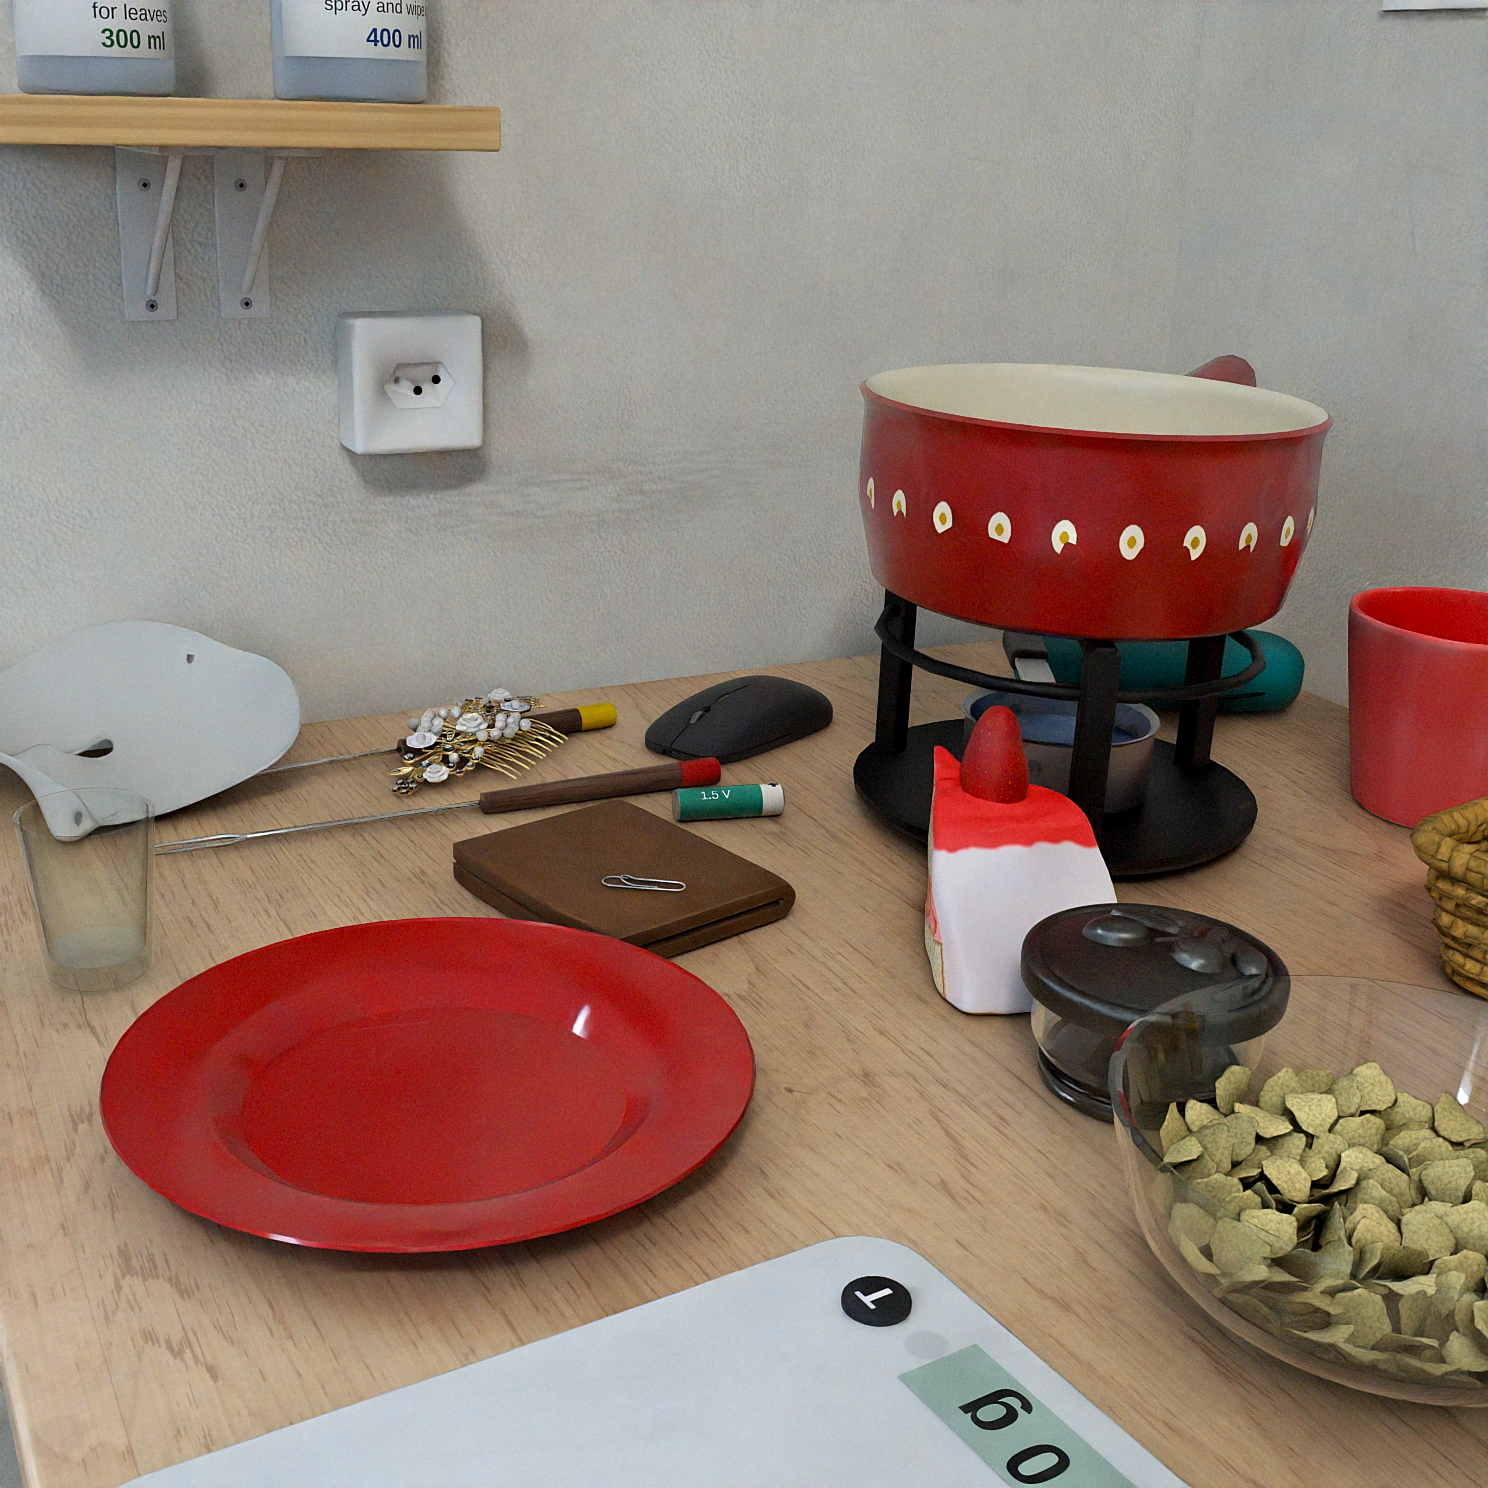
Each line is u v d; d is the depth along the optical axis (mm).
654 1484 379
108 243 792
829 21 923
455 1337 449
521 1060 573
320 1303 460
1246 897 730
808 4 915
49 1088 554
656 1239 493
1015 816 634
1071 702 833
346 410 850
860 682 989
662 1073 550
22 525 814
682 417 958
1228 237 1042
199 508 851
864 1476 383
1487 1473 414
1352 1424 429
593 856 701
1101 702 698
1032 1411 405
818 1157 535
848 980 647
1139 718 807
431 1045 580
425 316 842
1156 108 1039
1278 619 1047
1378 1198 475
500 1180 508
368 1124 533
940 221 994
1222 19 1021
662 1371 414
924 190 983
